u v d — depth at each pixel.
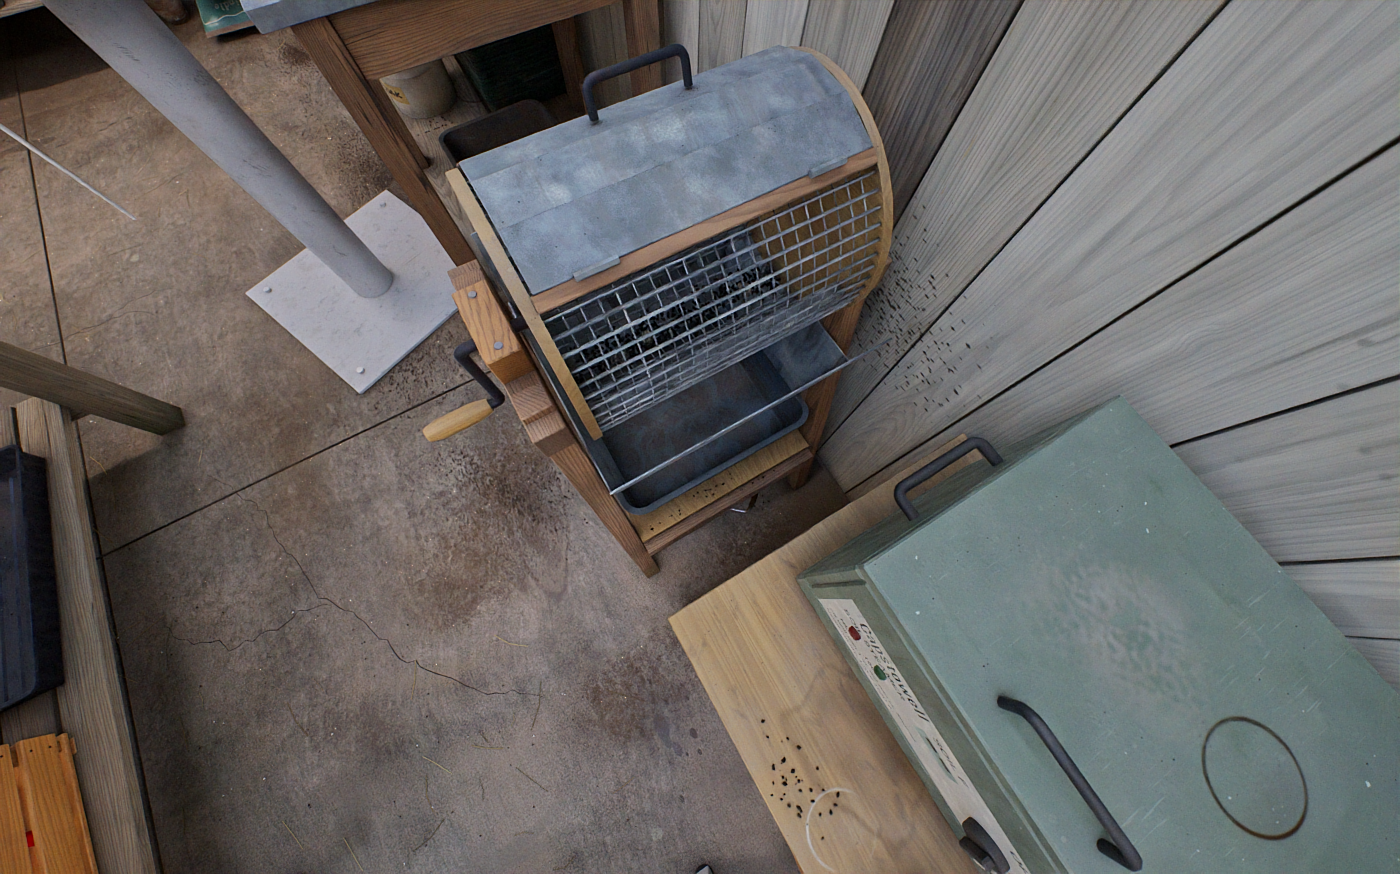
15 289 1.407
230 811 1.013
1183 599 0.367
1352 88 0.291
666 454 1.013
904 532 0.401
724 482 1.003
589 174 0.397
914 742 0.480
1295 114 0.316
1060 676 0.346
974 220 0.562
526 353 0.508
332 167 1.606
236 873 0.979
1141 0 0.352
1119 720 0.338
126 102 1.671
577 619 1.167
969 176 0.540
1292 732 0.340
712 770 1.074
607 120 0.429
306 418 1.308
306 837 1.004
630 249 0.397
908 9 0.507
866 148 0.447
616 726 1.095
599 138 0.411
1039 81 0.435
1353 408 0.360
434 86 1.366
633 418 1.037
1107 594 0.366
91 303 1.400
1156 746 0.333
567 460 0.601
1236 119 0.340
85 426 1.277
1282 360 0.382
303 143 1.636
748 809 1.053
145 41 0.780
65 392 1.044
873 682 0.506
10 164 1.561
